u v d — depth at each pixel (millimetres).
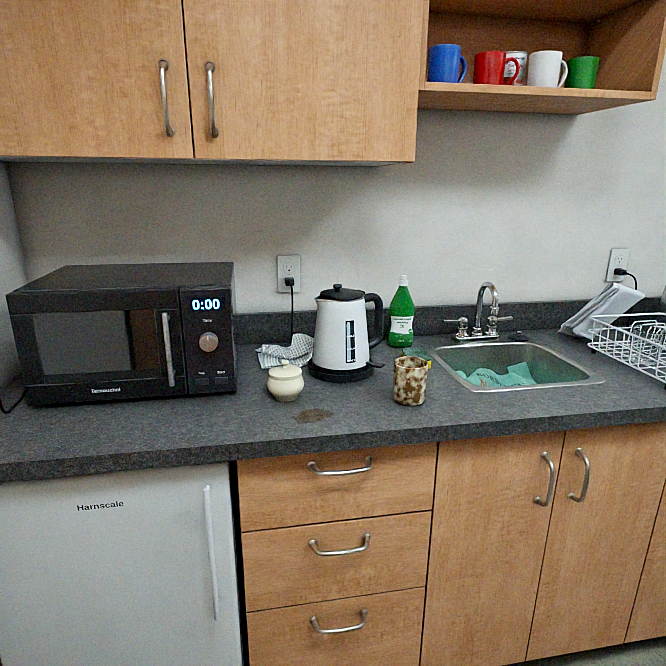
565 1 1228
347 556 1130
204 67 998
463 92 1134
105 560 1016
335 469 1050
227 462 1013
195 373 1112
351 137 1092
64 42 942
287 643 1179
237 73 1012
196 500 1012
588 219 1613
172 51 979
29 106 964
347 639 1211
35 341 1027
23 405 1097
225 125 1038
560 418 1071
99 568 1020
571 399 1147
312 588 1140
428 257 1553
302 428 1004
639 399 1150
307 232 1459
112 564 1022
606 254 1666
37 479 944
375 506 1100
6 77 943
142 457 919
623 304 1453
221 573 1080
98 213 1339
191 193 1366
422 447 1074
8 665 1053
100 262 1379
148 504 994
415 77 1078
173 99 1006
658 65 1189
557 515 1210
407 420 1041
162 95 960
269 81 1028
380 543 1136
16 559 979
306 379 1251
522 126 1478
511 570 1240
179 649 1124
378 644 1236
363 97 1071
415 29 1048
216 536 1048
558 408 1101
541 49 1399
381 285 1553
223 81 1012
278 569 1105
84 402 1114
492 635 1302
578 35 1406
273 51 1012
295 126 1064
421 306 1588
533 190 1547
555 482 1176
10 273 1260
